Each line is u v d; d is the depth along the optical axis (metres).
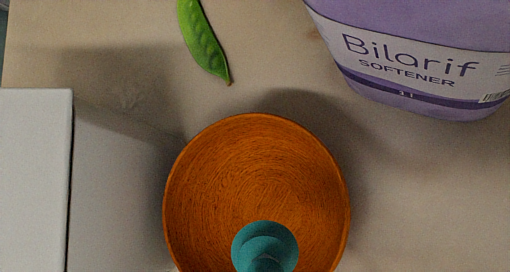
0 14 1.042
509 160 0.232
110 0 0.329
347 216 0.216
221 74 0.289
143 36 0.319
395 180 0.256
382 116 0.256
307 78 0.272
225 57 0.294
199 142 0.252
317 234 0.260
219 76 0.291
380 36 0.145
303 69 0.273
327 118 0.269
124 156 0.236
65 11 0.348
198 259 0.273
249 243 0.179
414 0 0.112
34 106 0.201
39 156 0.202
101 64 0.337
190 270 0.263
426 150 0.248
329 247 0.245
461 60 0.142
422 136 0.248
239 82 0.291
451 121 0.241
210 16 0.296
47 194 0.202
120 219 0.241
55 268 0.203
